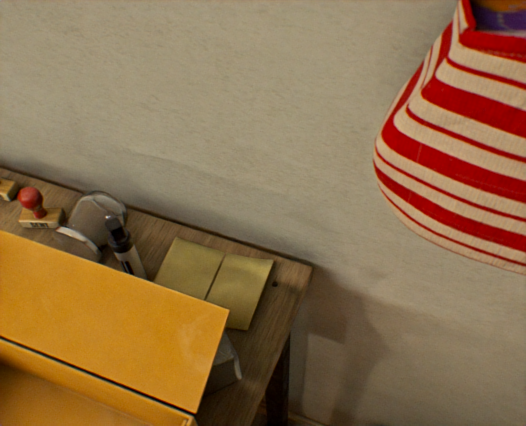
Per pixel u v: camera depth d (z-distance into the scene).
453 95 0.341
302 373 1.171
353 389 1.134
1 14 0.622
